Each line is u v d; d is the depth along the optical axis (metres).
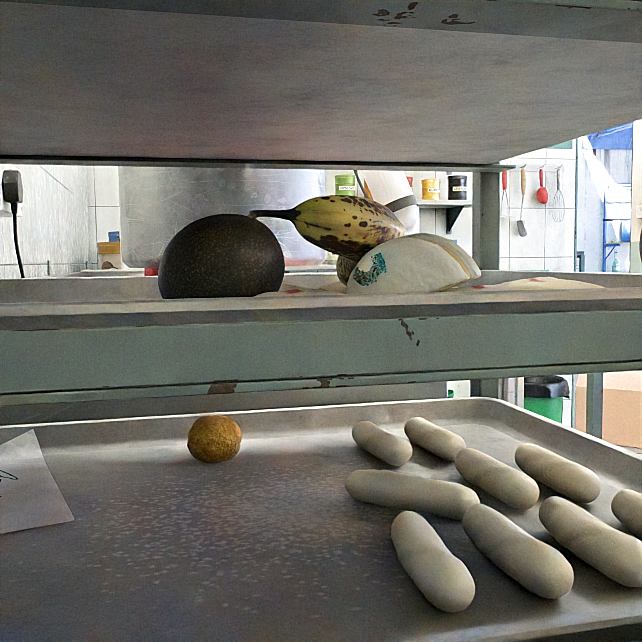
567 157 3.599
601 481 0.541
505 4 0.252
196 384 0.235
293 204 0.843
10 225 1.404
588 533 0.388
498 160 0.683
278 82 0.373
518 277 0.675
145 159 0.631
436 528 0.451
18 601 0.361
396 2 0.248
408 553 0.372
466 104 0.433
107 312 0.233
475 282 0.732
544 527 0.450
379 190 1.443
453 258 0.362
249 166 0.672
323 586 0.373
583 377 3.843
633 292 0.279
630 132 7.453
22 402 0.222
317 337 0.242
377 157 0.652
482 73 0.360
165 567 0.399
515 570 0.363
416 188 3.427
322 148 0.595
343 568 0.395
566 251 3.641
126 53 0.318
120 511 0.490
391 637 0.322
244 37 0.297
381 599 0.358
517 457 0.560
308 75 0.360
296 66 0.343
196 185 0.802
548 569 0.348
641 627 0.299
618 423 3.718
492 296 0.265
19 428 0.644
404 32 0.294
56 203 2.080
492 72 0.359
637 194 4.798
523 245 3.582
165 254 0.367
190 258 0.352
